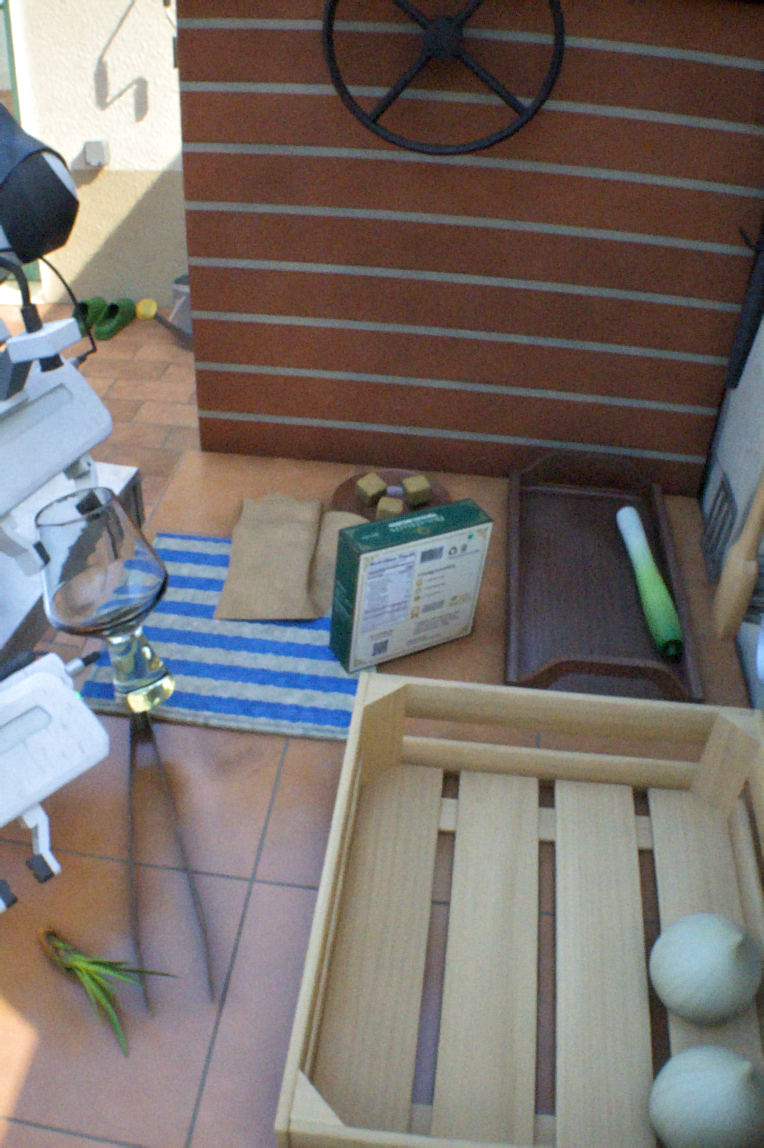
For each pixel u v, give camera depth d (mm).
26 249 677
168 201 3440
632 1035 575
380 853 688
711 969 552
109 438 2891
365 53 854
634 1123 528
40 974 607
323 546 949
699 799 733
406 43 844
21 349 605
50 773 608
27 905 649
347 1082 549
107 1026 581
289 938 642
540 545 1005
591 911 651
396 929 637
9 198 655
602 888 667
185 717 797
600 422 1062
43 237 685
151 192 3424
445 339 1026
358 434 1109
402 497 1067
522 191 918
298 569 909
